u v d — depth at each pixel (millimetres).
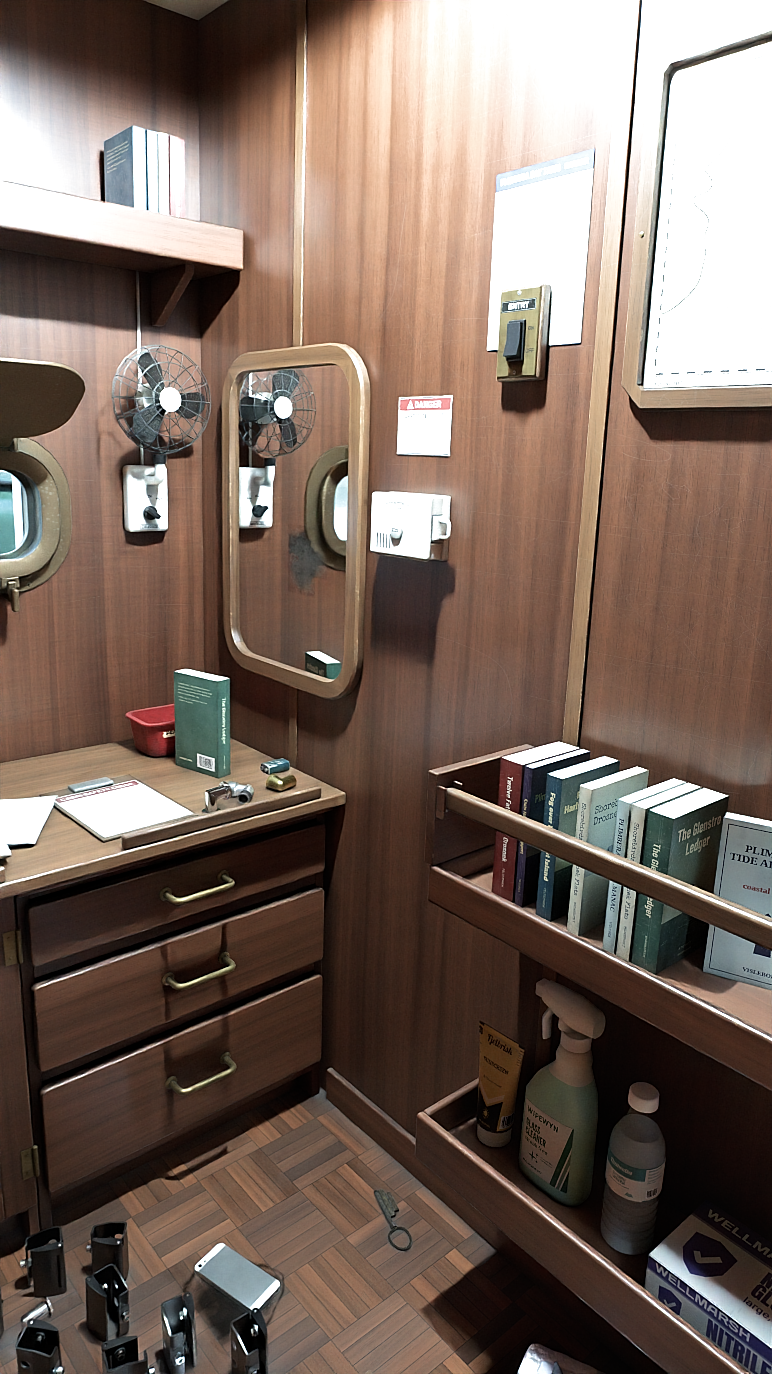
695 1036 847
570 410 1087
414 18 1194
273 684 1664
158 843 1310
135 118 1542
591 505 1077
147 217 1420
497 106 1110
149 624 1753
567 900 1056
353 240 1342
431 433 1269
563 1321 1259
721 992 911
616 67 981
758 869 899
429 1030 1446
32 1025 1285
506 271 1132
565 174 1047
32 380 1336
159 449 1582
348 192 1337
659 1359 929
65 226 1342
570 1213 1101
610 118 995
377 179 1287
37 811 1375
